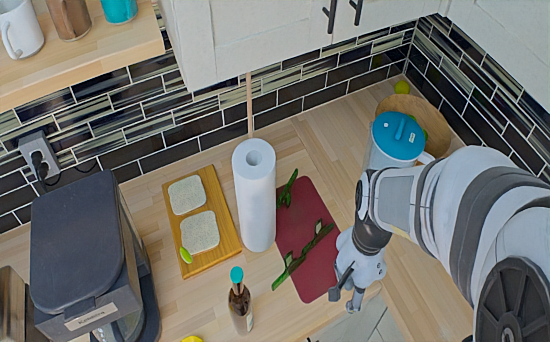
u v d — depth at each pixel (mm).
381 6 725
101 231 639
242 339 852
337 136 1243
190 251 953
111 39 649
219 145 1219
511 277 132
